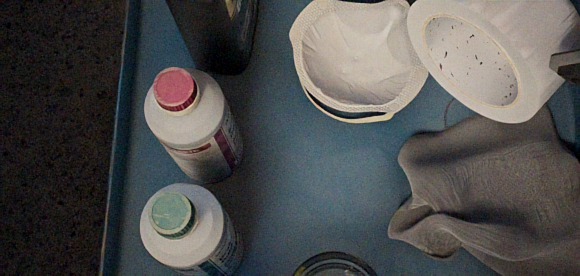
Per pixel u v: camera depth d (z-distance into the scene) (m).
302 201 0.753
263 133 0.776
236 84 0.793
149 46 0.811
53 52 1.762
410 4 0.810
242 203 0.755
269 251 0.740
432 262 0.729
